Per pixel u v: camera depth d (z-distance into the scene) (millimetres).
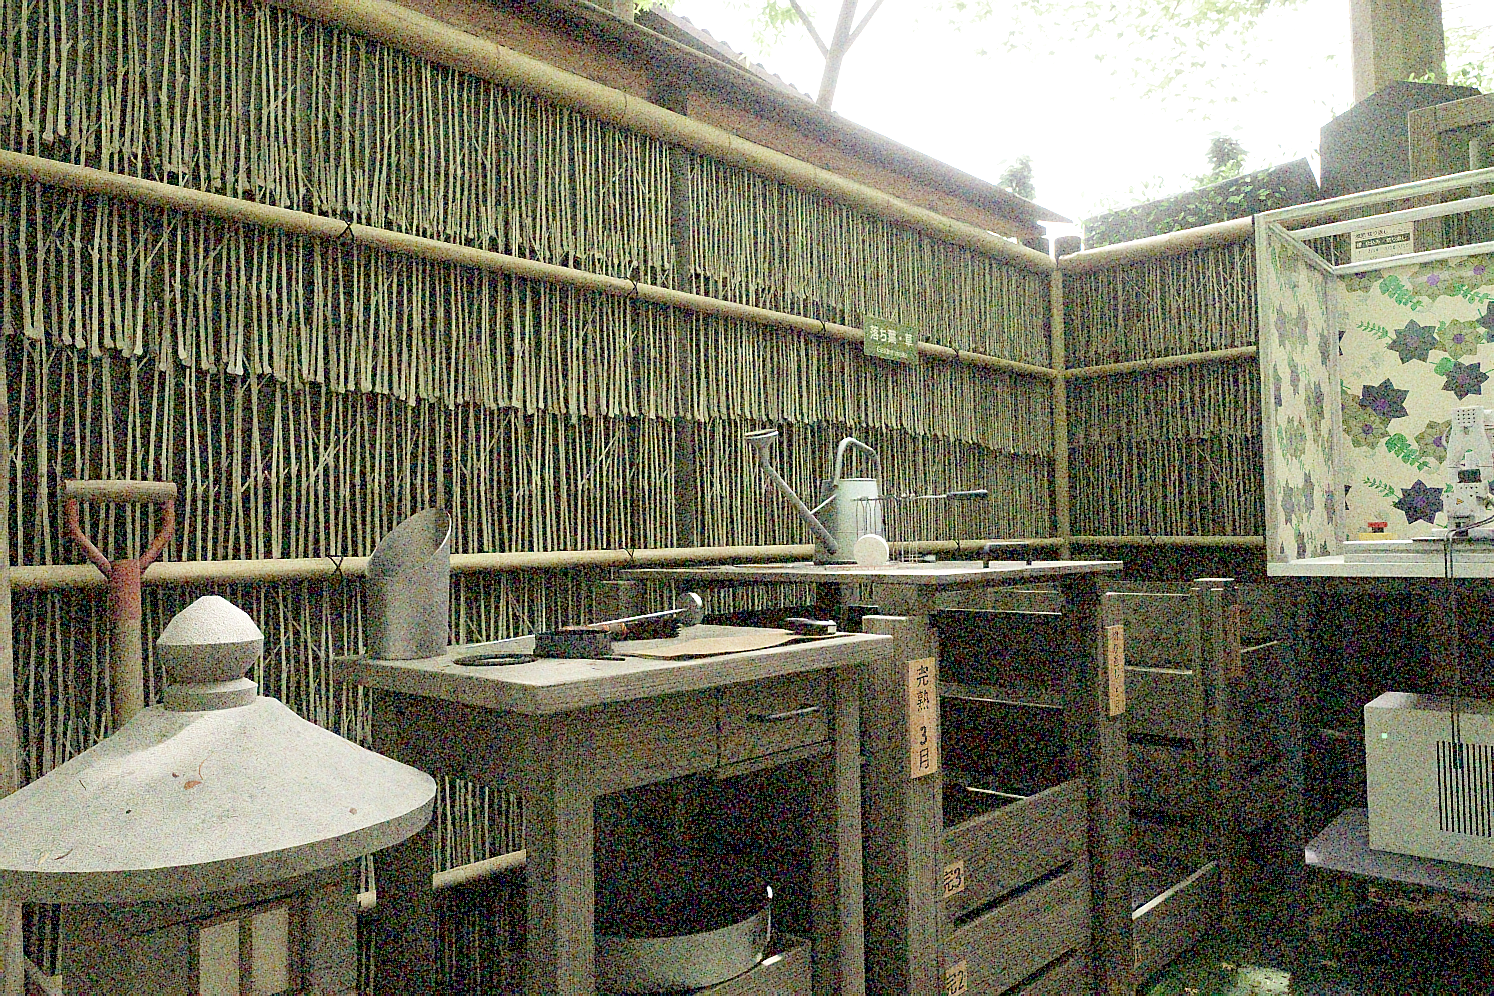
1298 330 2397
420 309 1810
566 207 2055
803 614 2348
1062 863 1831
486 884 1868
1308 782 2812
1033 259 3363
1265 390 2145
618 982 1237
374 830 893
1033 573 1680
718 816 1735
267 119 1644
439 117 1861
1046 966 1869
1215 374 3157
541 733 1061
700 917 1440
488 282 1927
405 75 1821
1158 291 3283
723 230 2378
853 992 1379
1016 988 1791
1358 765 2538
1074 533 3433
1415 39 4081
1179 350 3243
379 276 1756
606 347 2105
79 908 928
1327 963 2163
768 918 1349
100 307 1465
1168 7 5862
